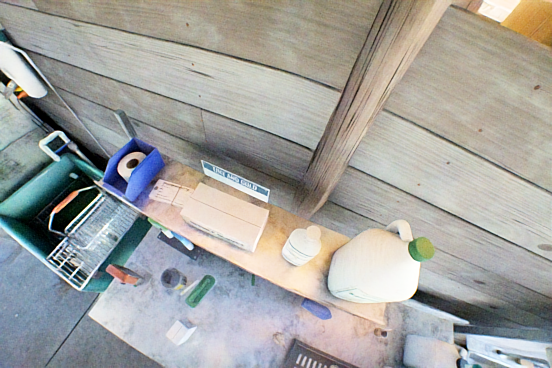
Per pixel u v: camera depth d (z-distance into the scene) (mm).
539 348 627
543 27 213
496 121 275
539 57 197
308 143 504
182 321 704
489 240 484
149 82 537
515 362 807
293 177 638
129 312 755
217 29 346
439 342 680
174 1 325
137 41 430
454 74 256
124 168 546
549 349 570
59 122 1236
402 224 369
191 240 515
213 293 866
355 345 817
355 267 380
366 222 670
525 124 257
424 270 776
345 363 719
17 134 965
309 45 315
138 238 1096
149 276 850
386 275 331
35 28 522
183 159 844
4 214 953
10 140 943
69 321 1260
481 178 362
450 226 511
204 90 489
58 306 1295
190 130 654
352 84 336
